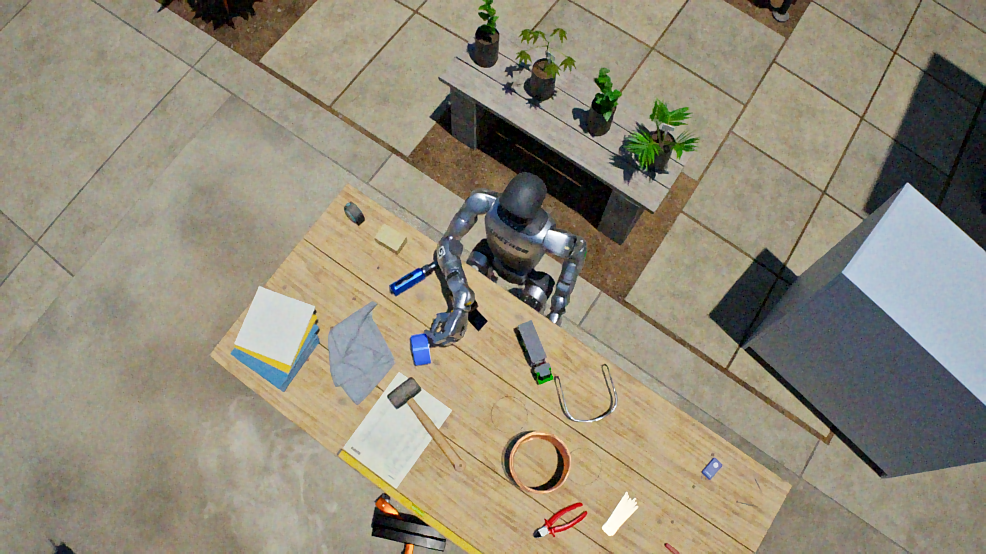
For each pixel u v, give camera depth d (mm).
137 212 3440
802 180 3542
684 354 3264
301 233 3416
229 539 2984
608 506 2227
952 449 2504
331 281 2439
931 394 2384
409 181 3506
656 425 2306
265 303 2309
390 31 3770
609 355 3258
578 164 3053
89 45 3747
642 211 3327
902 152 3610
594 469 2262
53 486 3028
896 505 3056
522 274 2556
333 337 2358
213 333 3261
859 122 3663
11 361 3199
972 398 2218
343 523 3017
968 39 3860
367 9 3814
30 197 3460
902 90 3732
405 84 3669
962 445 2438
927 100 3717
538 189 2053
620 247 3418
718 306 3331
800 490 3078
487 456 2270
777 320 2871
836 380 2824
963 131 3663
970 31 3879
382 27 3778
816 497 3069
